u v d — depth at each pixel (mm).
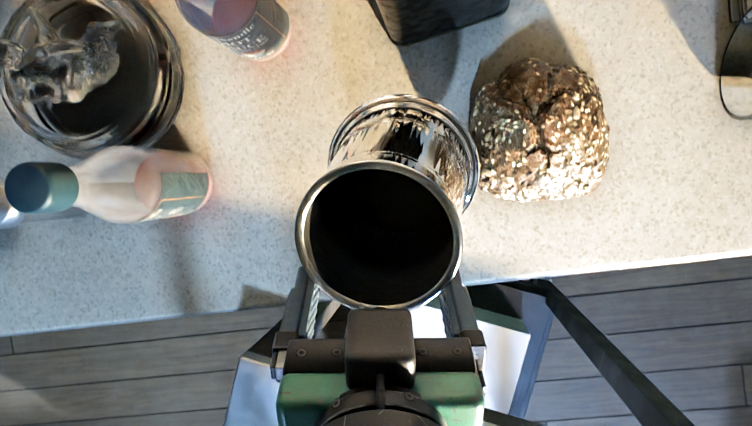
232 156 445
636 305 1281
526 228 419
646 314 1280
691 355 1273
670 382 1284
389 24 366
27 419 1504
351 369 182
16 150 468
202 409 1440
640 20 399
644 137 404
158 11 444
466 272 427
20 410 1505
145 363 1448
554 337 1310
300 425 188
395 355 181
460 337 226
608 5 401
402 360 181
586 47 405
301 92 434
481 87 416
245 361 418
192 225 453
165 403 1449
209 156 447
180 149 450
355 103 429
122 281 464
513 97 387
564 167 377
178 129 449
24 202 278
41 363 1487
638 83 402
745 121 395
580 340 821
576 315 902
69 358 1475
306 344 211
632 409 593
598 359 729
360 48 426
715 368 1269
